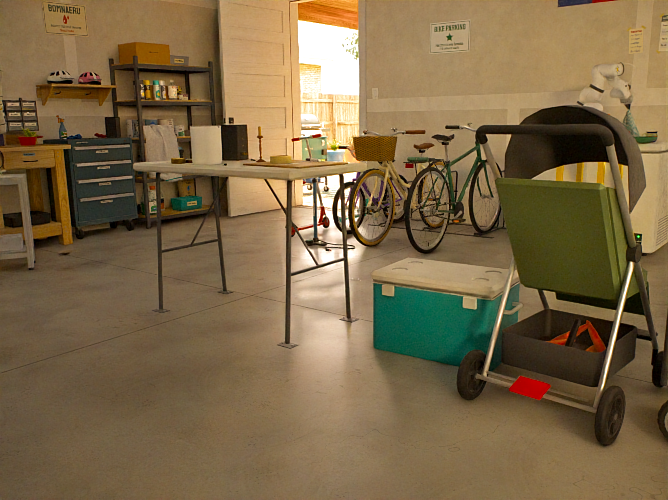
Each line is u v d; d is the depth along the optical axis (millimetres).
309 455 2116
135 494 1911
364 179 5321
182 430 2301
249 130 7341
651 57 5326
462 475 1983
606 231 2113
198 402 2527
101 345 3191
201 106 7573
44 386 2706
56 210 5795
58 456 2136
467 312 2767
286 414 2412
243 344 3172
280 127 7727
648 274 4417
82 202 6022
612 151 1952
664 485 1912
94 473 2029
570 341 2382
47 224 5687
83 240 6044
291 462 2074
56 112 6200
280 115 7702
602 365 2238
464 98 6417
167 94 6911
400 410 2429
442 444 2172
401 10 6679
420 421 2339
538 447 2142
